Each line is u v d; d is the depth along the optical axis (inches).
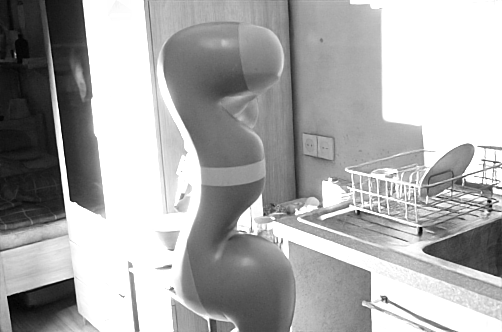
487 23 69.95
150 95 84.72
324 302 73.10
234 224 49.26
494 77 70.42
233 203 45.86
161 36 83.98
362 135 88.87
